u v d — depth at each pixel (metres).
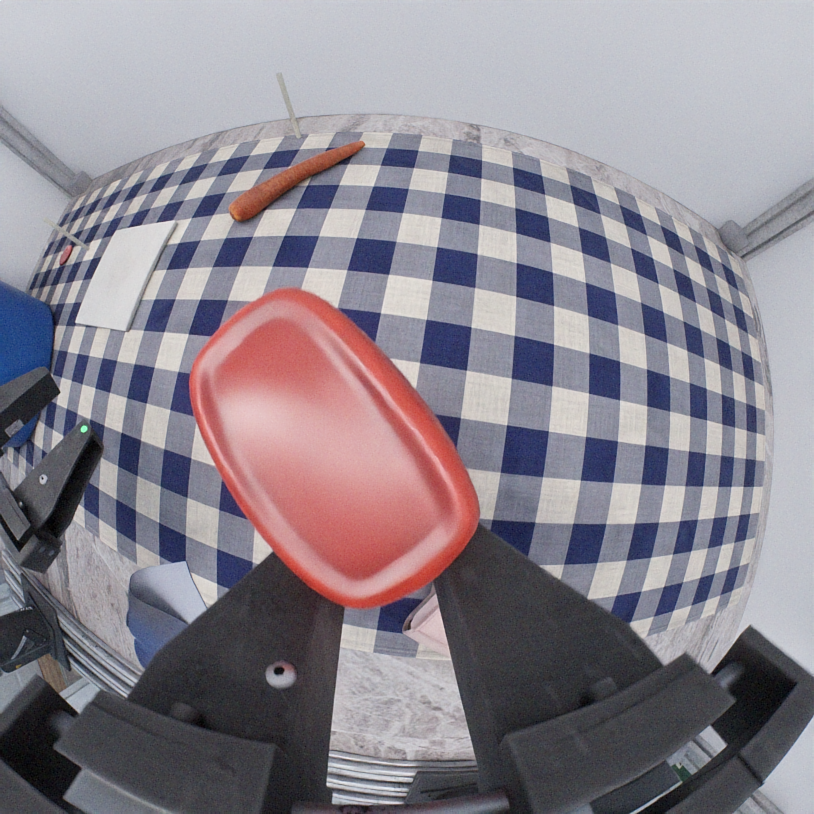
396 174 0.259
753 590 0.181
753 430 0.219
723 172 0.178
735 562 0.194
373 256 0.242
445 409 0.223
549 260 0.244
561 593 0.052
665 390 0.226
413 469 0.056
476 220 0.249
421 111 0.271
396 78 0.222
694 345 0.234
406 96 0.249
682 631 0.185
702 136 0.154
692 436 0.219
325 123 0.279
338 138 0.271
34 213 0.218
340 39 0.166
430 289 0.238
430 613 0.174
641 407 0.224
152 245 0.242
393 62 0.199
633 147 0.227
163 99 0.194
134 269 0.238
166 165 0.278
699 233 0.264
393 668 0.191
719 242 0.264
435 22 0.142
